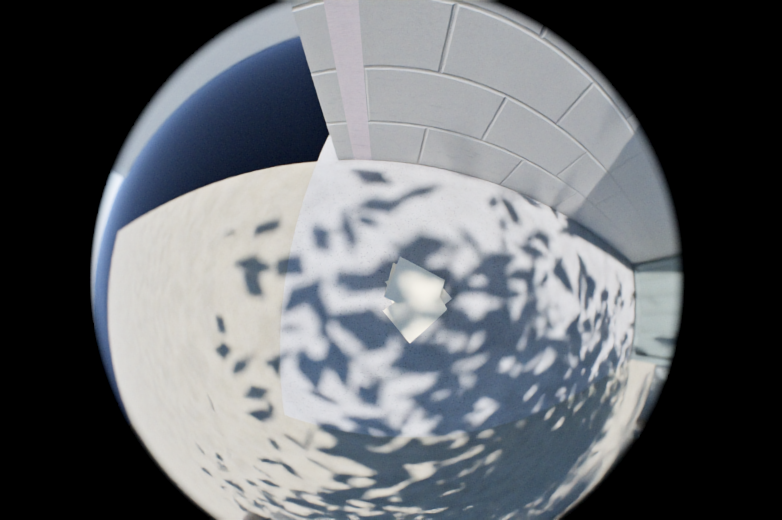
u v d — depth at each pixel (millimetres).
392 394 514
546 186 496
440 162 579
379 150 556
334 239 573
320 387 512
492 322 547
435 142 479
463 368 527
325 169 610
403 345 536
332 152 623
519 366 525
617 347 518
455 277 564
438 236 580
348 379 519
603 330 539
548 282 569
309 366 521
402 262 460
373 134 475
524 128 295
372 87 285
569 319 549
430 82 252
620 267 603
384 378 521
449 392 516
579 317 550
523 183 545
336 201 591
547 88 131
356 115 390
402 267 459
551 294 562
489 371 525
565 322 547
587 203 437
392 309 440
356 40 137
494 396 511
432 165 606
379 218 584
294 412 493
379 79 258
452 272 566
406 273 461
